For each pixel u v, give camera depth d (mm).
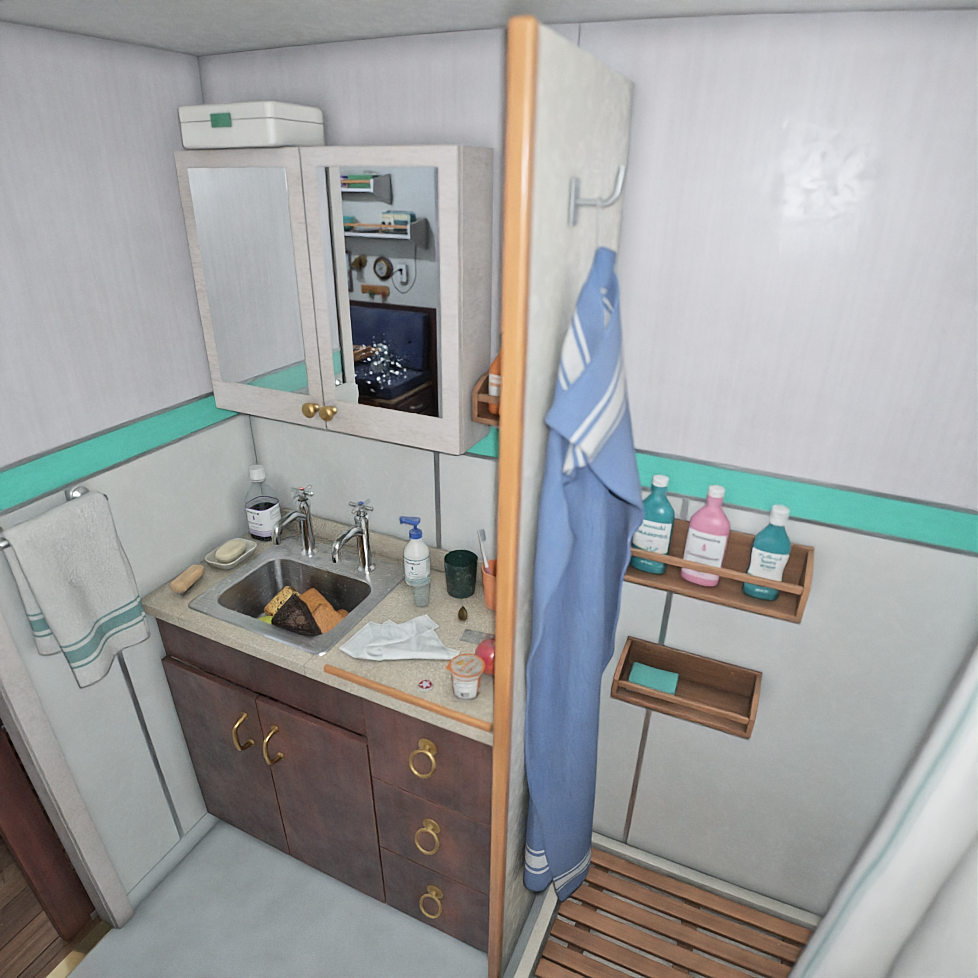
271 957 1533
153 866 1660
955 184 892
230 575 1553
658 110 1012
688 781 1567
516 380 790
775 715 1386
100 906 1542
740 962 1480
